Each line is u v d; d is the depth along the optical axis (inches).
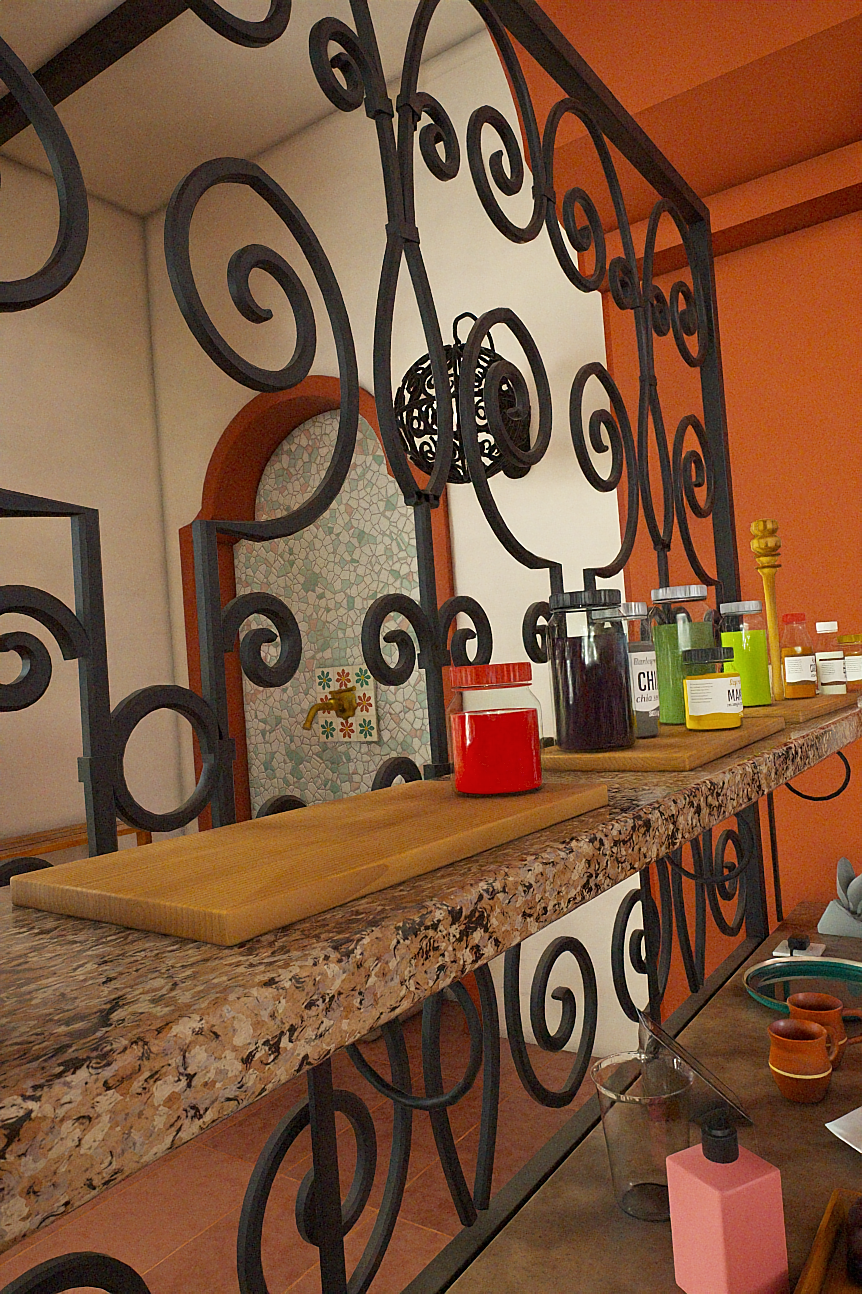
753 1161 33.76
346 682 139.47
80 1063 11.17
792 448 85.79
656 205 69.59
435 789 29.04
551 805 24.55
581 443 54.22
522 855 21.09
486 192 46.87
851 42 69.24
